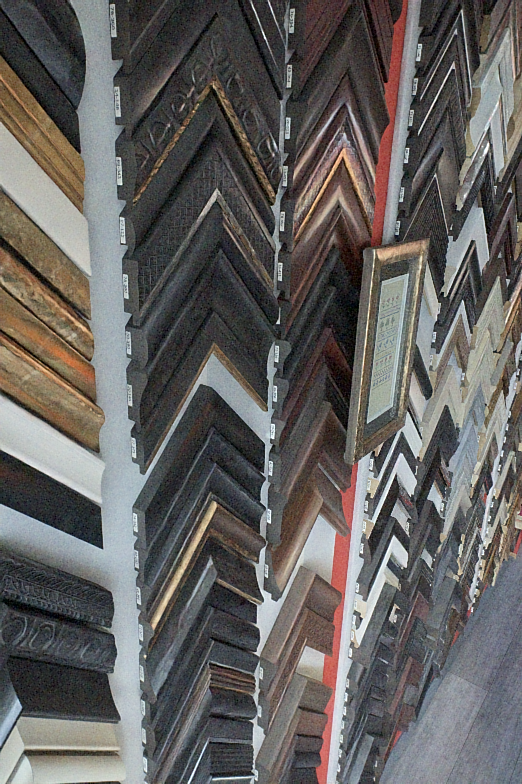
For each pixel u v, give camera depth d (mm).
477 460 1873
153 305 579
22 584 524
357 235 877
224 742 927
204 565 764
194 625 776
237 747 952
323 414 904
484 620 2666
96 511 588
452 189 1139
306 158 734
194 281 605
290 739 1110
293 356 823
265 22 610
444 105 1003
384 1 784
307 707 1168
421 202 1049
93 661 627
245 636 880
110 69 505
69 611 585
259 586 934
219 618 809
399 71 933
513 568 3020
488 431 1845
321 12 681
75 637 592
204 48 550
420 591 1651
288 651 1030
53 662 587
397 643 1587
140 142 515
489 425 1843
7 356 463
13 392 481
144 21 493
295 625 997
